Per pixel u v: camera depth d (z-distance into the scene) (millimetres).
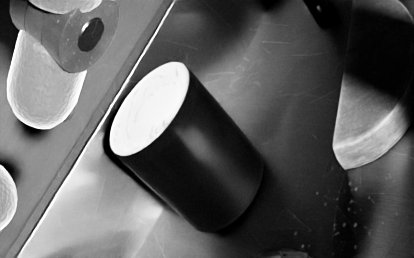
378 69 313
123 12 476
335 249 296
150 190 466
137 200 461
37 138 444
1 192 142
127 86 452
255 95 462
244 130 446
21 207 440
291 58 448
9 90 164
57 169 453
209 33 490
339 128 318
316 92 396
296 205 348
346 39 398
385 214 276
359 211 297
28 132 441
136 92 412
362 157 307
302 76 422
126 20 478
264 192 383
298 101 409
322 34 429
